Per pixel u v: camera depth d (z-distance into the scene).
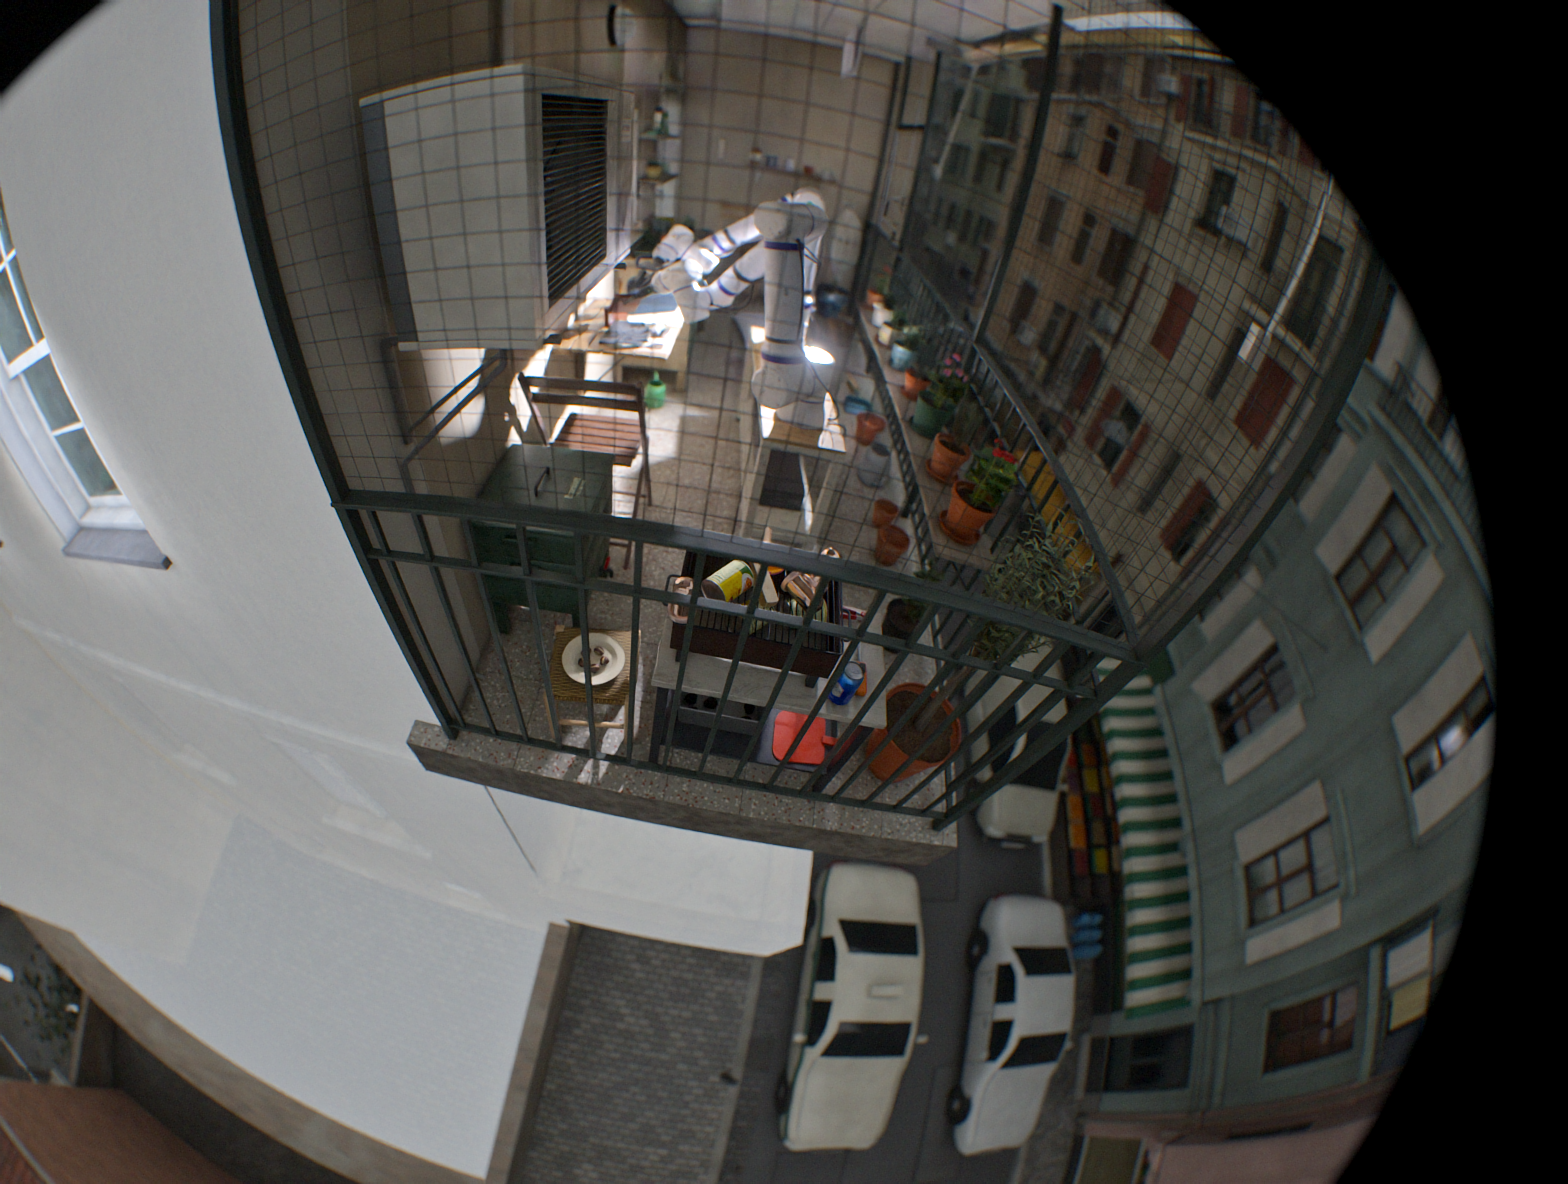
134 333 0.647
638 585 1.047
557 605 1.880
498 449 1.766
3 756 3.388
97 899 4.930
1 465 1.005
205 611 1.593
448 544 1.578
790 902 4.042
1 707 3.351
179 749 4.324
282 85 0.341
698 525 2.462
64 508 1.349
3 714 3.388
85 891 4.705
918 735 1.628
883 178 2.994
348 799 4.086
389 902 7.932
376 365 0.977
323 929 7.567
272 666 1.835
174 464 0.983
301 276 0.656
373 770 2.596
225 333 0.679
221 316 0.646
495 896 5.449
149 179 0.360
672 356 2.936
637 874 5.026
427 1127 6.007
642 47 1.563
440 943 7.651
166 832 6.588
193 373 0.753
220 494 1.062
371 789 2.937
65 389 0.940
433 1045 6.761
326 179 0.576
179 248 0.506
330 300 0.756
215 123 0.315
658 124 2.079
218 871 7.846
